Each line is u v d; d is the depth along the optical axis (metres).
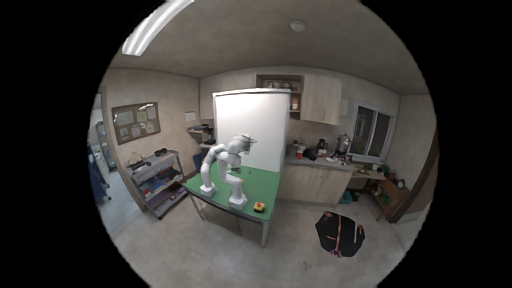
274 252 0.920
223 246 0.937
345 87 1.280
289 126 1.809
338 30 0.426
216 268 0.658
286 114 1.064
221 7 0.311
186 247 0.786
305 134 1.776
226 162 0.685
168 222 1.014
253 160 1.420
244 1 0.286
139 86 0.765
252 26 0.576
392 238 0.565
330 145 1.703
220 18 0.426
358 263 0.535
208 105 2.101
